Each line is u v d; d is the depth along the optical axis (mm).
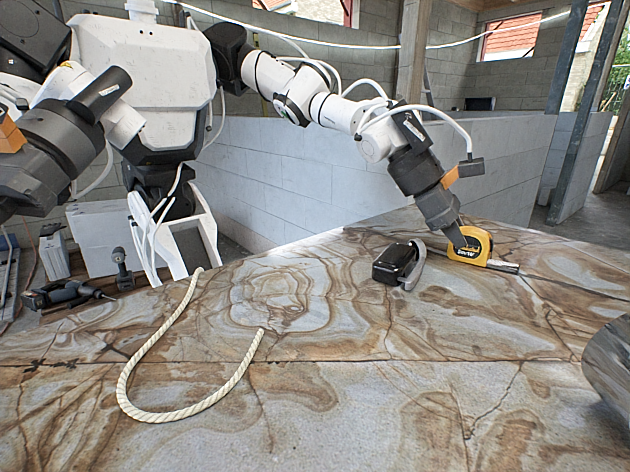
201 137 820
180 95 707
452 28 5349
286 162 1792
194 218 847
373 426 304
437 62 5357
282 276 575
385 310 477
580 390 341
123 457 278
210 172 2708
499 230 782
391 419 310
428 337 420
